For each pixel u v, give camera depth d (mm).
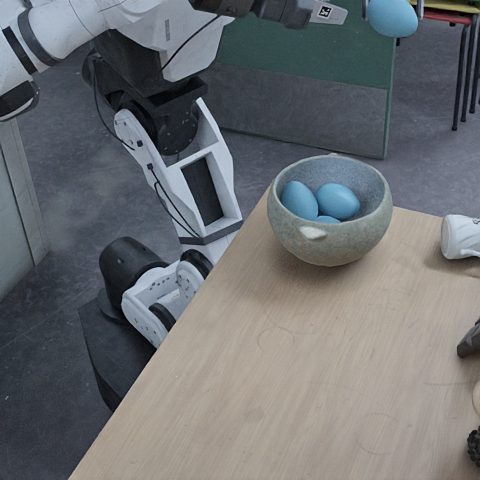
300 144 3122
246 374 1164
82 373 2302
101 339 2168
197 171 1682
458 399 1112
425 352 1179
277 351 1194
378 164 2997
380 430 1080
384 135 2939
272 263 1341
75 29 1015
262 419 1103
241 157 3075
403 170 2961
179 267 1716
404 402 1113
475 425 1078
